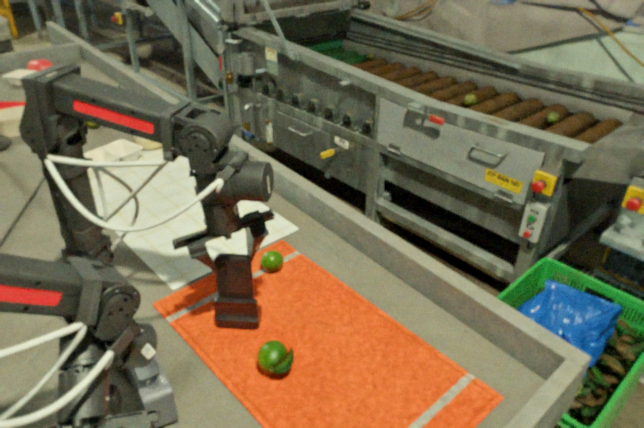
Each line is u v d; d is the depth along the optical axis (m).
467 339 0.937
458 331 0.954
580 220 2.074
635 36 2.755
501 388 0.845
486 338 0.937
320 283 1.058
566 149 1.636
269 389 0.830
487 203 2.005
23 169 1.474
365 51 3.220
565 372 0.787
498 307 0.909
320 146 2.580
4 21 4.135
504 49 3.272
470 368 0.880
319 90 2.515
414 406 0.806
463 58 2.743
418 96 2.053
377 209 2.424
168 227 1.230
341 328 0.949
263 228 0.855
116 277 0.621
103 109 0.728
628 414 1.636
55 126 0.747
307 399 0.815
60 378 0.606
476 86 2.707
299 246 1.175
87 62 2.394
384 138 2.215
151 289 1.040
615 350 1.683
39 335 0.928
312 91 2.557
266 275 1.077
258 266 1.102
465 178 1.968
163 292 1.033
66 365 0.606
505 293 1.656
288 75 2.655
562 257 2.354
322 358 0.887
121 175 1.450
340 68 2.280
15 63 2.268
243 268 0.882
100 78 2.195
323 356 0.891
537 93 2.489
